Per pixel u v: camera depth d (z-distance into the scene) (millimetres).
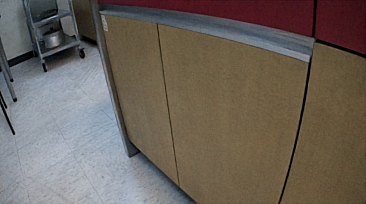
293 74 346
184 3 471
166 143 809
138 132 985
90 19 2588
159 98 720
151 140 906
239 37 400
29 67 2579
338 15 253
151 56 659
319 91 320
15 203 948
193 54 516
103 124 1450
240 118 480
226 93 484
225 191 635
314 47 300
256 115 442
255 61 395
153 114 798
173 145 776
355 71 264
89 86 1920
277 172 452
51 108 1680
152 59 662
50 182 1068
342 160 324
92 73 2145
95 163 1169
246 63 412
